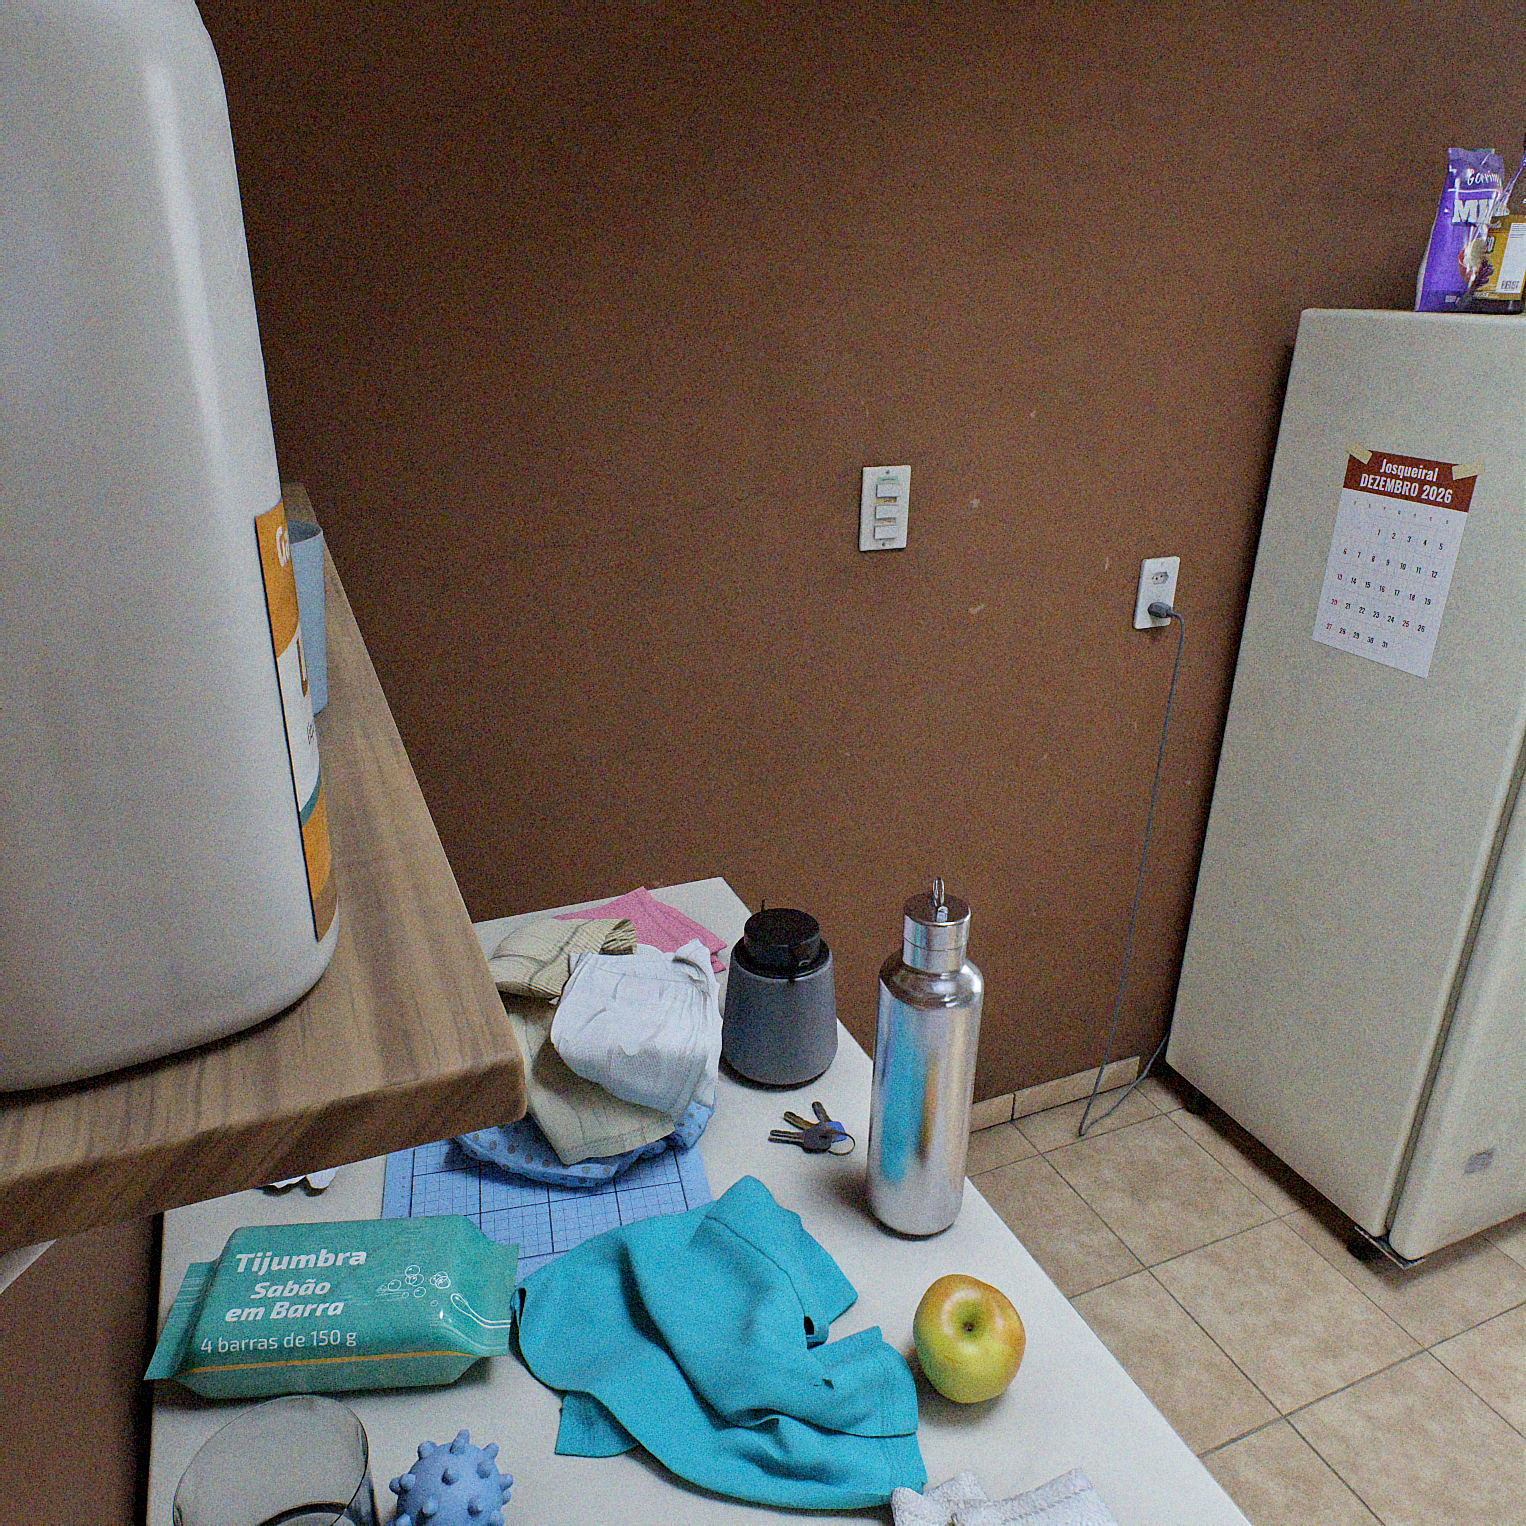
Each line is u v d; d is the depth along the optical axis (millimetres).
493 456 1441
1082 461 1802
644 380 1483
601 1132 859
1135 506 1875
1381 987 1824
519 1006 925
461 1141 882
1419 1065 1781
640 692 1637
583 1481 674
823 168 1479
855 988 2002
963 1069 797
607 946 967
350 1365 704
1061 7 1530
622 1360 729
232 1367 695
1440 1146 1769
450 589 1478
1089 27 1555
